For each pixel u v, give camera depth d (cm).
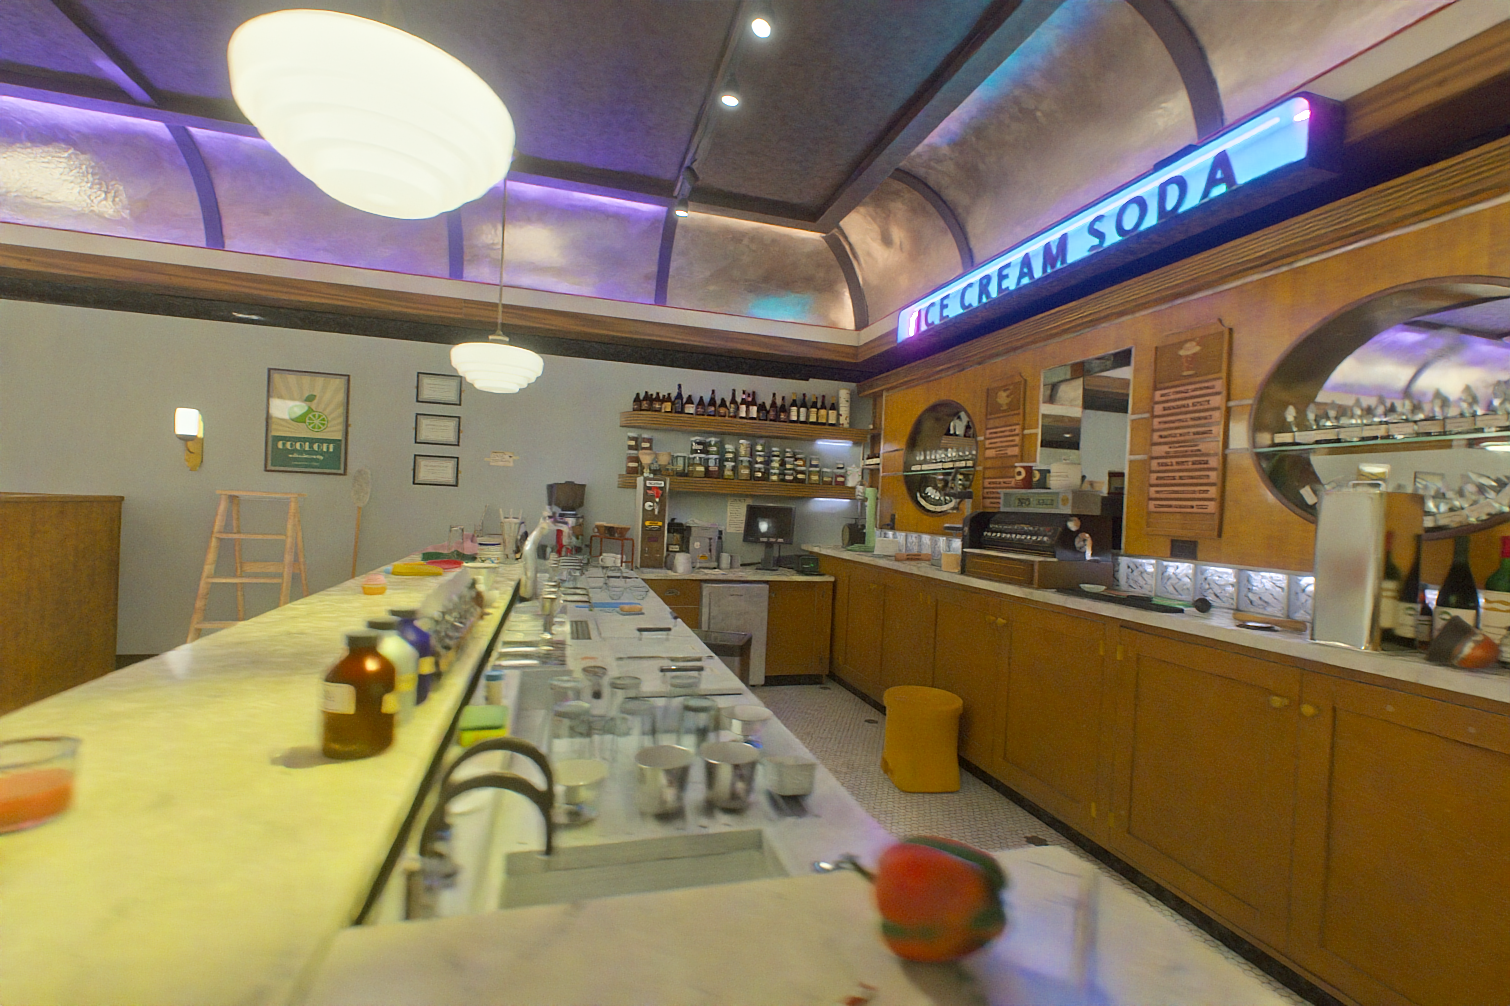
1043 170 307.3
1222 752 195.6
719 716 148.0
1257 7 209.8
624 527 440.3
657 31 264.4
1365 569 164.1
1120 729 230.0
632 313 451.8
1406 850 152.9
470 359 340.9
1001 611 294.0
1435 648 149.7
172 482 416.7
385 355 447.9
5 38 286.9
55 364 399.2
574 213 418.6
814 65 280.5
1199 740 202.7
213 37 280.1
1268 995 43.0
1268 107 210.4
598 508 488.9
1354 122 186.2
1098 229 259.1
